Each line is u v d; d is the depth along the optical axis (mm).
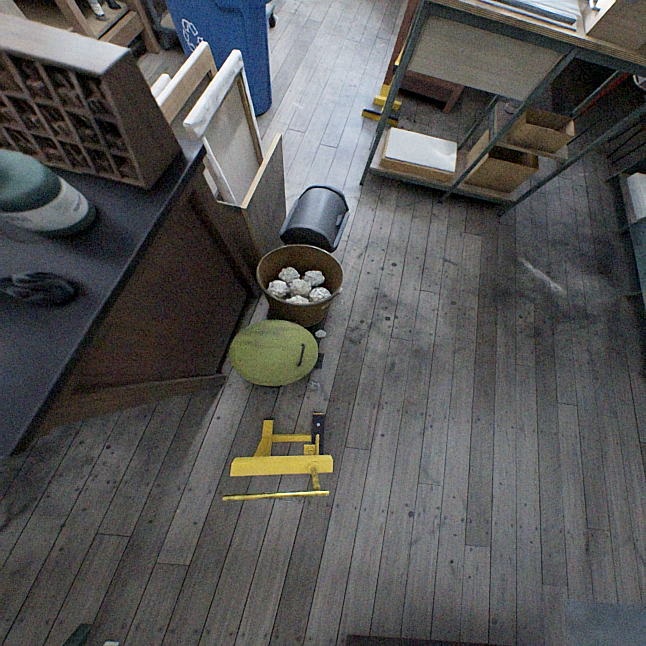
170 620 885
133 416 1061
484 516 1130
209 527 981
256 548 981
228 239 719
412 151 1489
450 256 1564
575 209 1867
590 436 1321
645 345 1524
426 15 847
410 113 1946
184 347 714
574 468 1256
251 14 1225
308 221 868
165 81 674
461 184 1553
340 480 1094
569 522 1173
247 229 810
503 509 1150
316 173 1623
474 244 1623
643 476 1294
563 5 844
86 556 905
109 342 431
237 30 1248
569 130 1224
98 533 931
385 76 1869
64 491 953
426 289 1463
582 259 1716
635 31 818
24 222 319
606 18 801
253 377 743
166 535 958
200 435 1073
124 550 925
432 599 1009
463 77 1014
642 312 1584
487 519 1128
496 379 1348
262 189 784
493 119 1330
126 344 474
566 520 1174
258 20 1270
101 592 882
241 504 1018
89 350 352
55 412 328
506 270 1593
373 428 1181
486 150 1278
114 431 1035
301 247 880
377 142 1329
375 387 1243
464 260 1571
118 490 977
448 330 1399
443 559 1056
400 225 1586
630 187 1862
